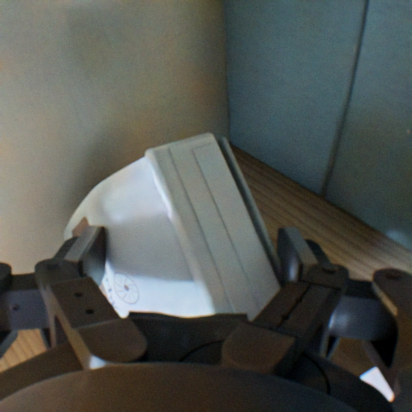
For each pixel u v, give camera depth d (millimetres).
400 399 71
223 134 394
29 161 242
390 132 251
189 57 305
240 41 311
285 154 352
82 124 259
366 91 249
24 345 314
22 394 51
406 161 253
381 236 312
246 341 79
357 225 324
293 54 279
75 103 248
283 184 367
